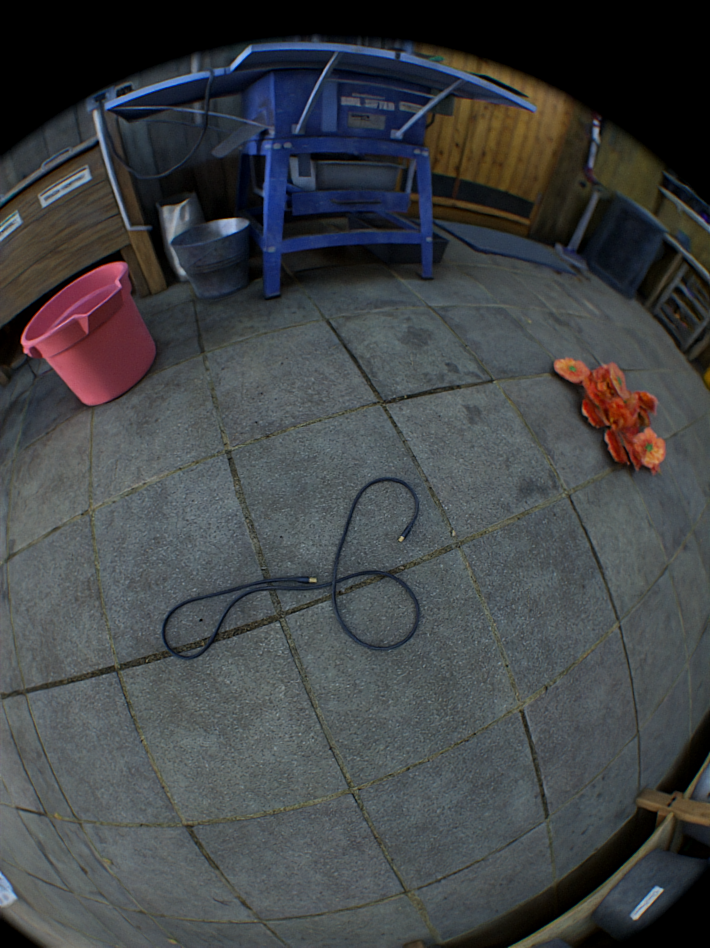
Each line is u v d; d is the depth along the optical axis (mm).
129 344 585
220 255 636
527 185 789
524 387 715
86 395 620
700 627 510
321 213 1048
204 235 675
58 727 438
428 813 425
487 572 564
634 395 610
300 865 385
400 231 671
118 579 545
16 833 270
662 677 477
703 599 538
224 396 670
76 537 566
